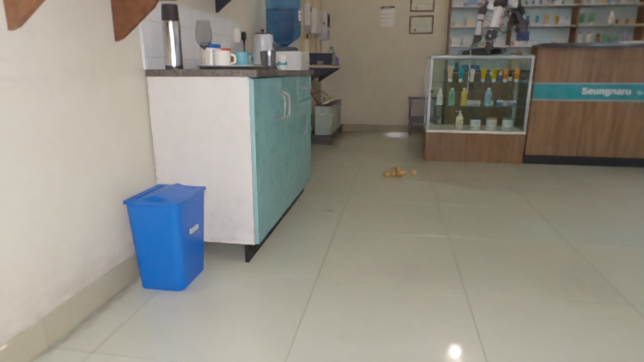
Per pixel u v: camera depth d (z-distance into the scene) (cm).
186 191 179.6
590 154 405.7
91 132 156.3
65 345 140.4
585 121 399.4
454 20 581.3
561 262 202.7
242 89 181.6
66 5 141.9
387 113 626.9
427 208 281.4
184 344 141.2
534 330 149.5
